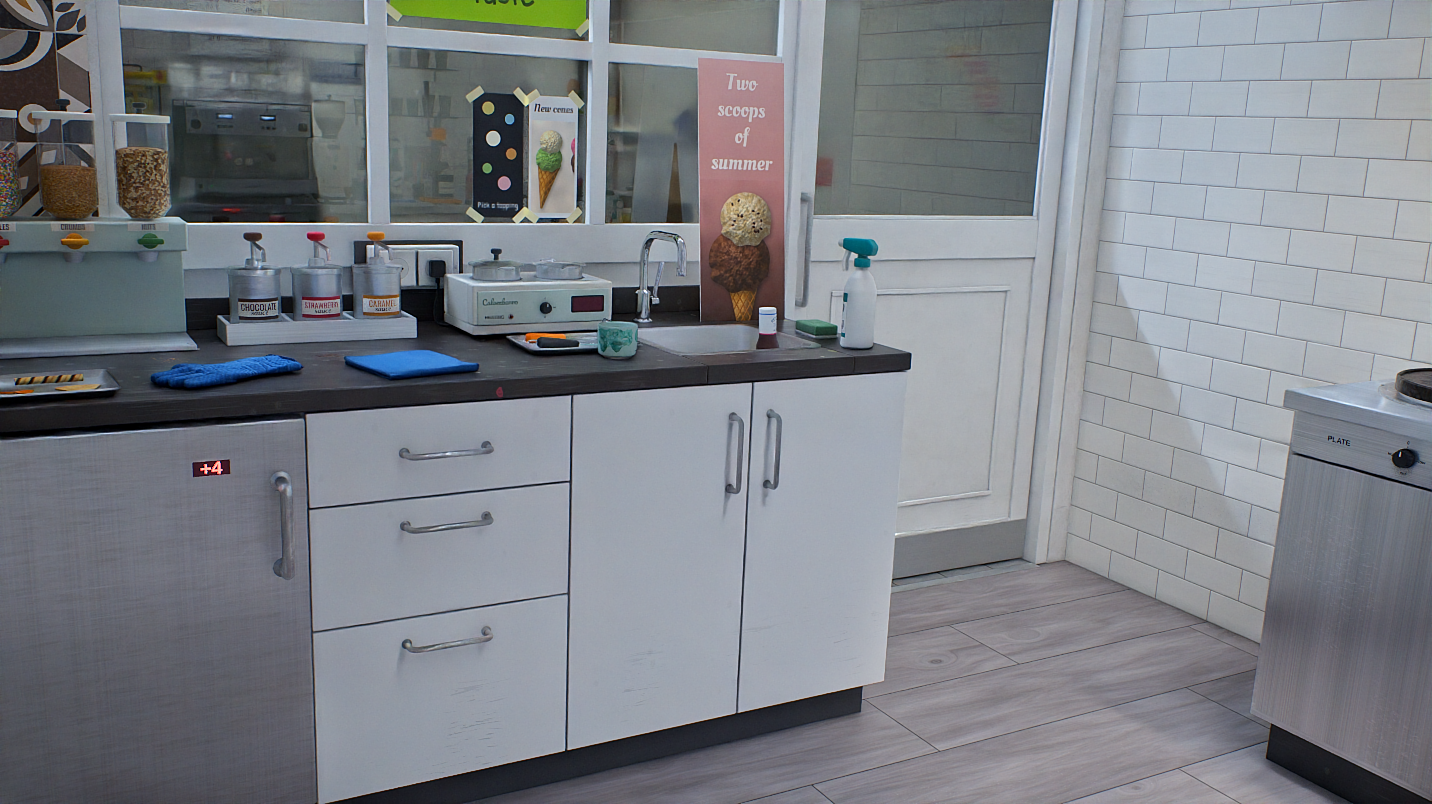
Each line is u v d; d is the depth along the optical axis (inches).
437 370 95.12
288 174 199.64
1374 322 130.43
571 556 101.66
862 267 113.98
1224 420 147.45
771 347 115.04
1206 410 149.56
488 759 101.88
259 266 105.12
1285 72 137.22
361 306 109.49
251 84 210.08
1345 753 108.33
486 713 100.89
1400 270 127.61
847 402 112.10
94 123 103.38
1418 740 101.69
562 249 126.88
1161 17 151.05
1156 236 154.11
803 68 135.42
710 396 104.91
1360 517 104.66
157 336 103.65
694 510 106.54
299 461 88.04
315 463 89.81
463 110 304.04
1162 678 134.83
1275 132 138.83
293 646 90.67
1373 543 103.82
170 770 88.21
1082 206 159.72
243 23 108.03
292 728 91.94
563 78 290.38
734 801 106.47
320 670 93.29
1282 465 141.14
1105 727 122.92
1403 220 126.95
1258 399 143.23
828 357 110.11
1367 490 103.94
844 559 115.79
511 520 98.35
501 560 98.66
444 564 96.36
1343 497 105.87
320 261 107.49
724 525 108.39
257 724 90.59
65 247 96.76
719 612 110.10
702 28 246.91
